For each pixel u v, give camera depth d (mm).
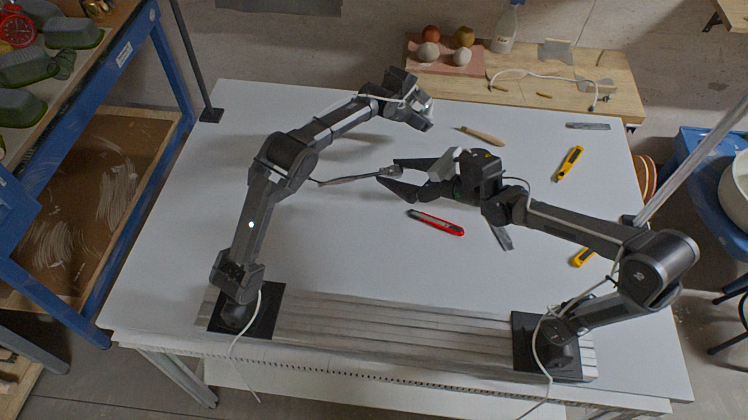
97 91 1662
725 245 1867
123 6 1904
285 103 1492
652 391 985
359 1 1918
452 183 933
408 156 1368
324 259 1161
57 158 1504
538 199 1284
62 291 1793
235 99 1499
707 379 1898
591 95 1785
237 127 1425
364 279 1130
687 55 1949
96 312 2018
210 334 1041
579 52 1945
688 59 1963
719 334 2013
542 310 1091
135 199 2072
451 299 1103
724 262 2227
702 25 1837
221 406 1803
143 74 2373
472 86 1802
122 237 1972
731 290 2094
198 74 1310
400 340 1001
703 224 2356
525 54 1929
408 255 1172
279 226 1216
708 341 1993
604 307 754
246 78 2320
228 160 1346
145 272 1129
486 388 986
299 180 844
